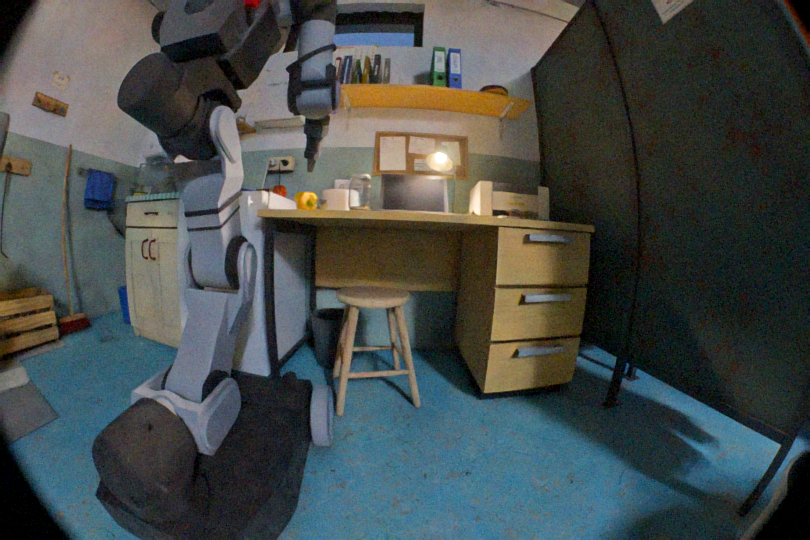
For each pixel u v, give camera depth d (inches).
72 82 21.29
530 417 32.70
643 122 27.53
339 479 21.00
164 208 40.05
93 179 37.41
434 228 52.10
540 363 36.84
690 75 16.64
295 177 59.76
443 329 61.64
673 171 23.36
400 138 60.08
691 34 13.68
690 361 18.62
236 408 17.69
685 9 12.49
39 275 20.81
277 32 19.02
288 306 49.60
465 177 60.62
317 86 21.42
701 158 18.37
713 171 16.82
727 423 14.63
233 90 17.92
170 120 11.92
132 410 8.77
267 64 58.72
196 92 12.81
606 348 35.19
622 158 33.50
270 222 35.91
